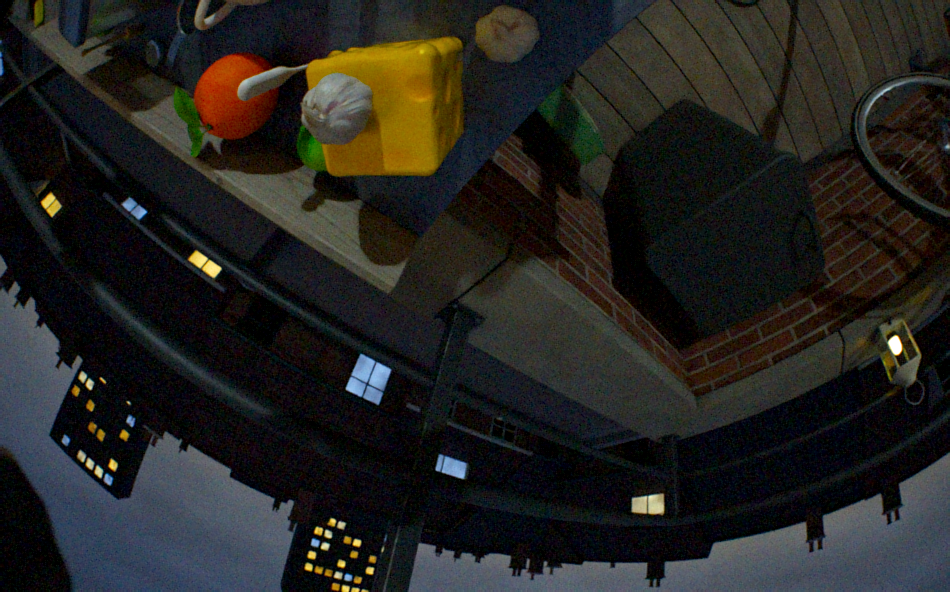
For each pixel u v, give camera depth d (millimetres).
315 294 2062
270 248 1426
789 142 773
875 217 479
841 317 550
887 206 430
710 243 585
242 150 276
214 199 1490
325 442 380
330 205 332
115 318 234
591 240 901
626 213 1241
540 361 761
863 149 354
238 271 403
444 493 458
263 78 161
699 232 573
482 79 243
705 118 663
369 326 2242
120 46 138
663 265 659
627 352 680
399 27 208
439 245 537
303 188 316
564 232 797
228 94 183
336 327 482
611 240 1034
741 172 484
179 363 286
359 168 227
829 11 293
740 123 810
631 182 845
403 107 186
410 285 627
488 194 644
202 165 239
